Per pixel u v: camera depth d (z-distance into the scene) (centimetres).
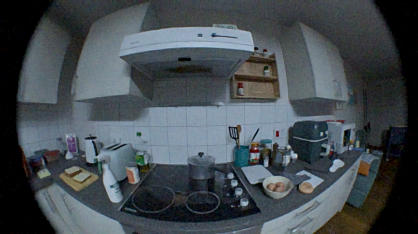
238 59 51.6
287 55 88.0
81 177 31.0
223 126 86.9
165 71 64.1
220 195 45.7
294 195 36.4
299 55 72.8
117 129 77.0
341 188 40.6
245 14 91.0
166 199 40.5
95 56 45.0
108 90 47.1
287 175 54.9
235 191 46.2
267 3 70.4
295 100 91.4
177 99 83.2
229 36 41.3
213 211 35.1
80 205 20.6
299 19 78.4
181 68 61.5
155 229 24.1
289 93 92.8
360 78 134.2
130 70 48.8
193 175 61.3
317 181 39.5
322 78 63.5
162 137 81.7
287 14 77.5
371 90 136.2
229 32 41.4
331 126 70.4
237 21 89.8
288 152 67.5
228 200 41.7
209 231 26.2
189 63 55.6
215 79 85.9
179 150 83.1
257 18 92.6
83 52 42.8
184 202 39.8
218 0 74.5
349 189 45.3
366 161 55.6
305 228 36.1
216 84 86.4
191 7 82.4
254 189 48.6
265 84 91.5
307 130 67.1
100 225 21.9
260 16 91.0
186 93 83.9
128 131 78.3
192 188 51.4
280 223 32.4
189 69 64.2
